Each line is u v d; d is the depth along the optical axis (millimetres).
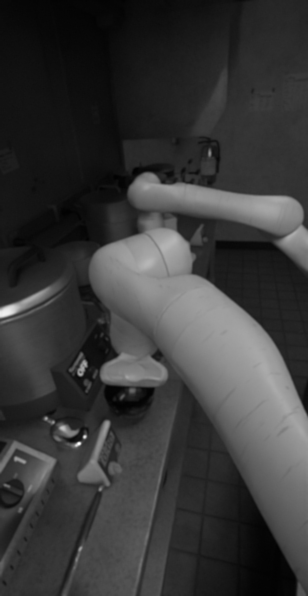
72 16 1588
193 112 2097
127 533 572
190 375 213
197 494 1461
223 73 1949
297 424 153
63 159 1600
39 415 773
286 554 150
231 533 1323
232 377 185
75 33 1627
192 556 1265
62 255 808
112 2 1726
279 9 2558
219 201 703
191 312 225
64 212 1522
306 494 136
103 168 2078
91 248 1233
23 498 572
